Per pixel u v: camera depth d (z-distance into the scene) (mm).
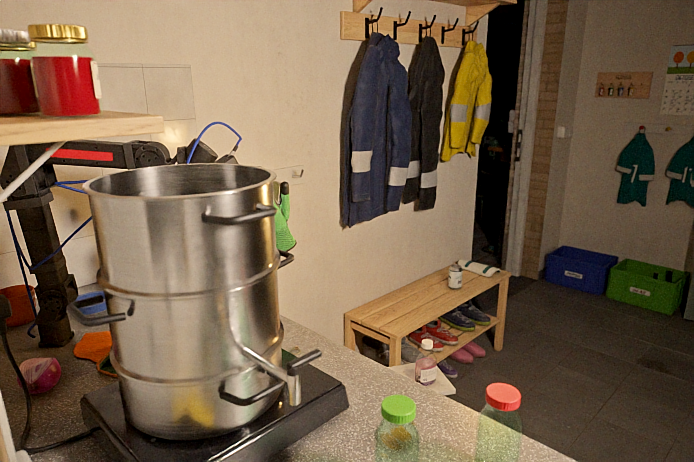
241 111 1682
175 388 676
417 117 2280
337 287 2205
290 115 1831
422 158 2335
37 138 552
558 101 3440
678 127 3234
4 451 527
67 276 1094
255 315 704
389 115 2051
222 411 703
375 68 1911
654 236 3482
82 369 1009
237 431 730
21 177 633
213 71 1581
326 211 2062
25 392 847
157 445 703
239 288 665
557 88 3407
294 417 773
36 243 1027
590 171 3688
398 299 2379
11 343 1112
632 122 3427
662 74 3247
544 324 3126
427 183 2382
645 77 3303
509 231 3857
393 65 1999
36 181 996
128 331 667
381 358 2258
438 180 2596
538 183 3643
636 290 3342
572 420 2247
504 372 2618
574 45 3442
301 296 2058
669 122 3277
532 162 3641
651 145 3377
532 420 2249
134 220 610
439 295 2420
